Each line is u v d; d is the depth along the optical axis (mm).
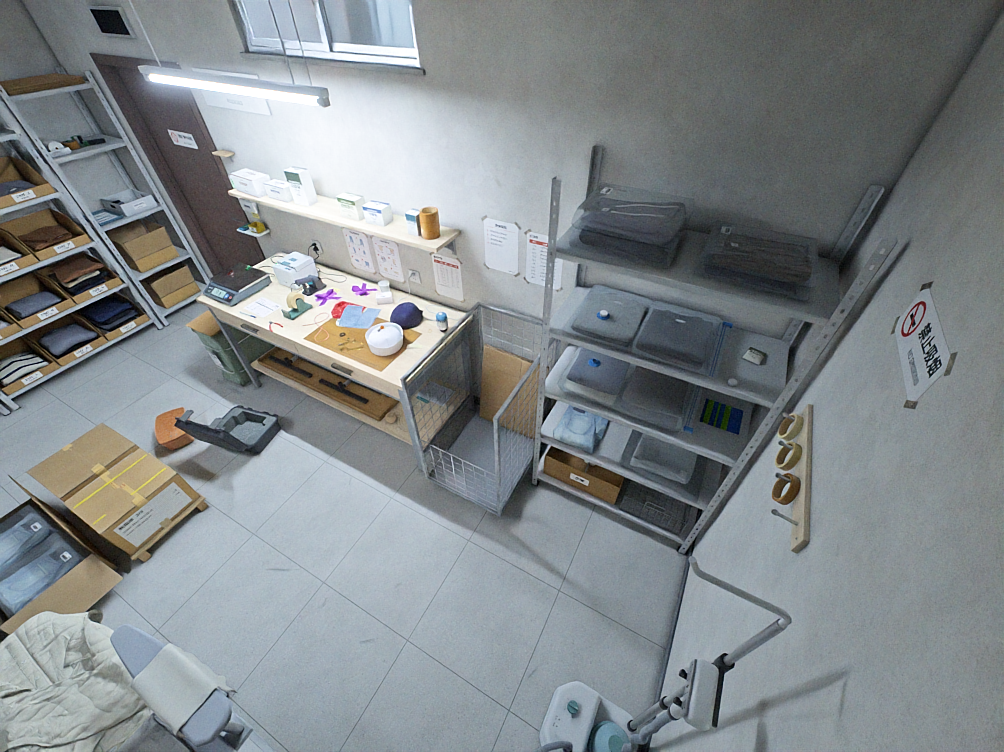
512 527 2638
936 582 624
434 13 1747
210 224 3817
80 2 2737
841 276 1592
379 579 2423
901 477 795
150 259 3880
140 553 2462
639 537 2585
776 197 1568
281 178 2850
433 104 1996
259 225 3211
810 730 787
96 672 1383
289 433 3187
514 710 1992
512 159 1974
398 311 2603
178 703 1219
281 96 1747
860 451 980
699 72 1453
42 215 3448
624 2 1435
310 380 3274
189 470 2961
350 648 2180
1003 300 700
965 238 875
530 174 1977
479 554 2520
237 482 2888
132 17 2595
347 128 2325
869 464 921
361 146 2355
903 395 889
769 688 995
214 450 3081
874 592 752
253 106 2548
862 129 1346
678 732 1526
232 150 2917
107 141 3436
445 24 1752
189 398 3456
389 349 2421
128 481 2488
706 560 2048
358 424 3242
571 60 1614
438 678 2084
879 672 670
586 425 2503
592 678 2078
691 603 2030
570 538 2584
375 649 2175
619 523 2650
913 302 988
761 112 1439
